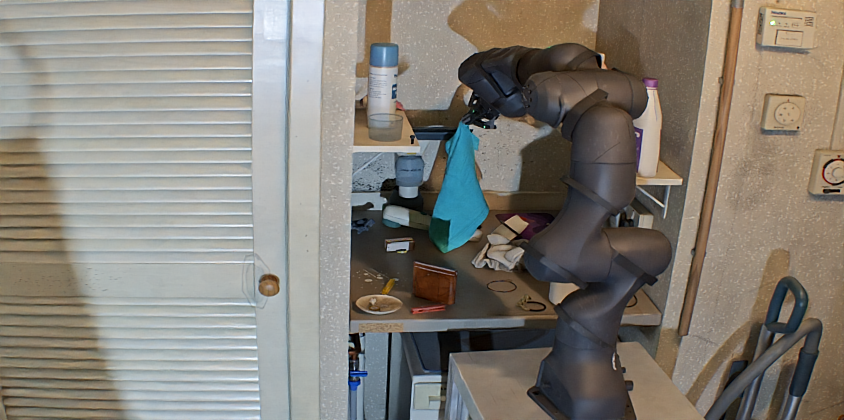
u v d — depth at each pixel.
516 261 2.386
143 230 1.962
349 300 2.199
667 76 2.150
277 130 1.894
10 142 1.852
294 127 1.877
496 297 2.245
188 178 1.931
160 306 2.041
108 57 1.813
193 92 1.846
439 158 2.760
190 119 1.869
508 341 2.415
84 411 2.128
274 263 2.011
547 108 1.708
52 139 1.865
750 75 1.960
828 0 1.906
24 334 2.021
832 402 2.363
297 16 1.787
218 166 1.925
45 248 1.944
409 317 2.127
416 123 2.709
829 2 1.908
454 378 1.988
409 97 2.676
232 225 1.969
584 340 1.764
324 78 1.869
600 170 1.665
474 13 2.596
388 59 2.047
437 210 2.483
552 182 2.828
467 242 2.571
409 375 2.306
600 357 1.779
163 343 2.071
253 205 1.953
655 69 2.222
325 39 1.837
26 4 1.748
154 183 1.918
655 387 1.890
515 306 2.201
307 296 2.031
